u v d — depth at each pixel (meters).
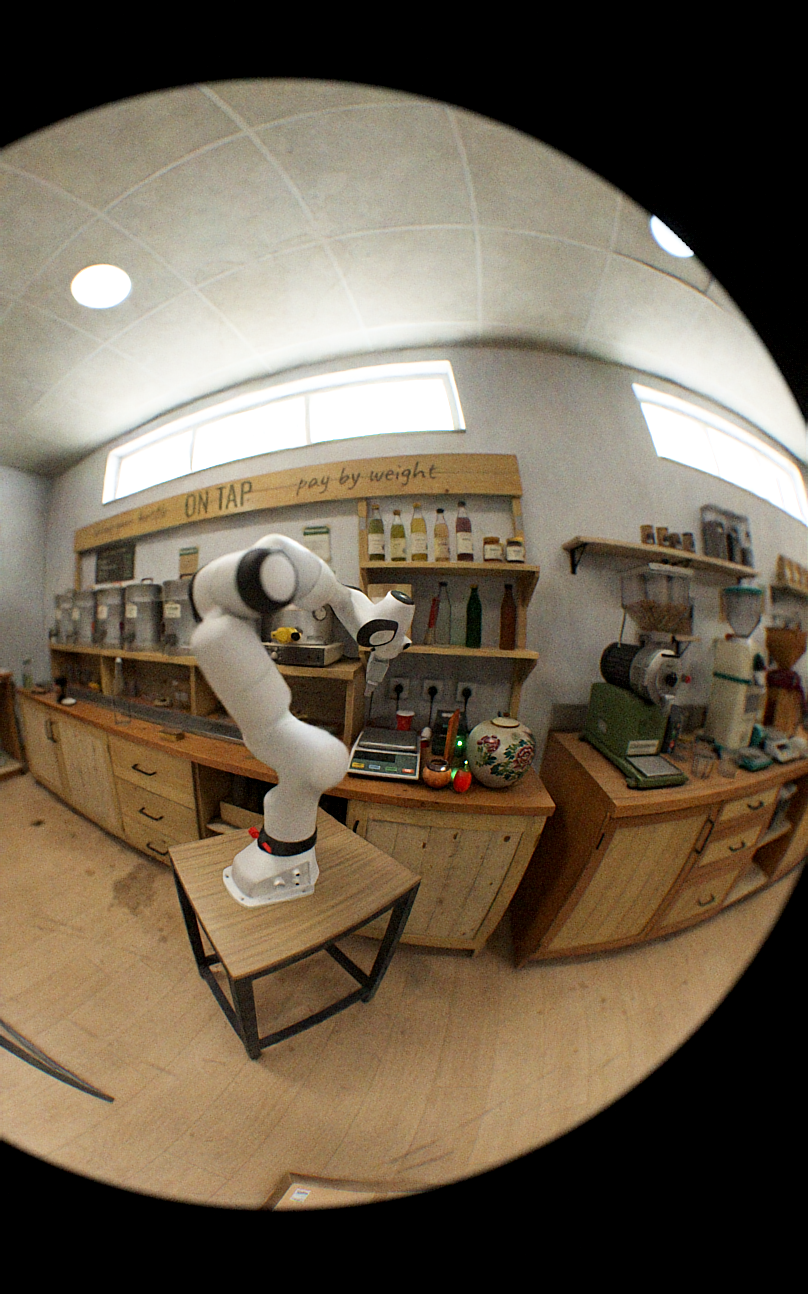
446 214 0.304
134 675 2.101
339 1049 0.453
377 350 1.252
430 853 0.815
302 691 1.596
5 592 2.351
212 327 1.110
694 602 0.681
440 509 1.175
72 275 0.558
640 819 0.451
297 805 0.572
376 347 1.230
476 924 0.734
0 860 1.109
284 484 1.498
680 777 0.409
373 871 0.636
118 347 1.138
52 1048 0.266
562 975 0.453
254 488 1.569
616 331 0.435
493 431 1.099
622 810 0.473
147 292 0.798
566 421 0.912
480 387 1.079
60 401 1.479
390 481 1.283
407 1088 0.243
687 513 0.636
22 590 2.516
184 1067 0.358
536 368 0.911
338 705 1.522
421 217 0.357
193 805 1.194
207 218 0.438
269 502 1.540
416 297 0.813
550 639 1.099
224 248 0.610
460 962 0.732
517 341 0.877
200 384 1.608
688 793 0.358
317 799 0.591
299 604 0.634
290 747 0.556
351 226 0.477
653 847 0.408
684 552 0.600
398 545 1.258
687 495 0.613
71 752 1.614
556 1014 0.295
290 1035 0.474
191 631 1.563
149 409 1.817
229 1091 0.285
